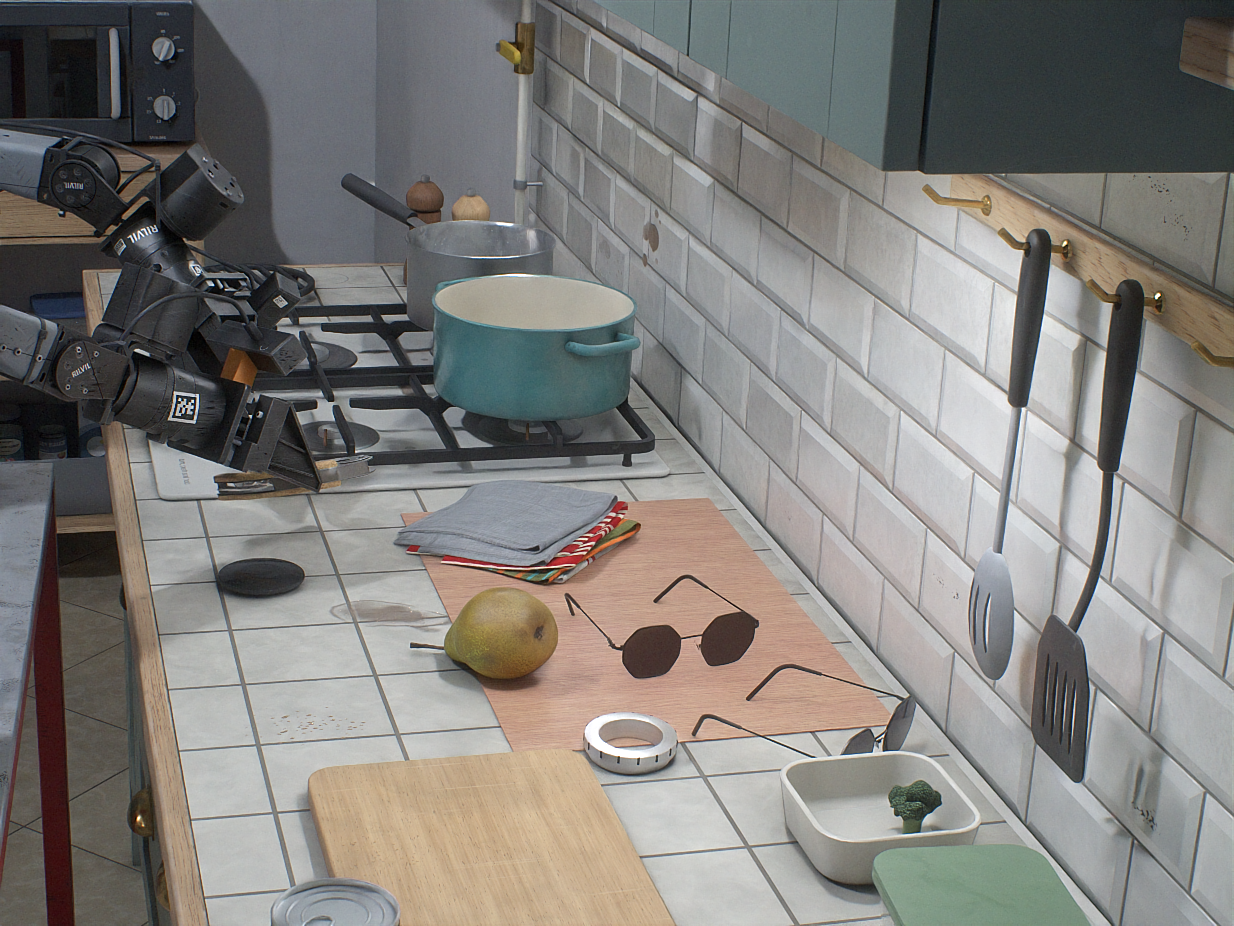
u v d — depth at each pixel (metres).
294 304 2.118
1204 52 0.908
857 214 1.866
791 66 1.074
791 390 2.048
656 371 2.478
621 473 2.266
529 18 2.883
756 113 2.107
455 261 2.518
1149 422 1.394
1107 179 1.438
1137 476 1.414
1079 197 1.473
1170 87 0.990
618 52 2.575
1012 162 0.982
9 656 1.965
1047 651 1.443
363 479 2.211
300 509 2.144
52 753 2.528
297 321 2.596
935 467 1.728
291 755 1.660
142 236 2.062
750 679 1.823
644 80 2.472
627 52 2.542
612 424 2.412
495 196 3.314
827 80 1.028
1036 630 1.575
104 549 4.355
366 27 4.307
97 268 4.328
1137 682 1.425
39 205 3.815
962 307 1.666
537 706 1.756
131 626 1.909
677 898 1.492
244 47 4.258
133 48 3.794
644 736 1.708
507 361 2.250
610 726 1.701
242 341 1.947
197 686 1.763
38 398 4.385
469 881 1.465
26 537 2.231
